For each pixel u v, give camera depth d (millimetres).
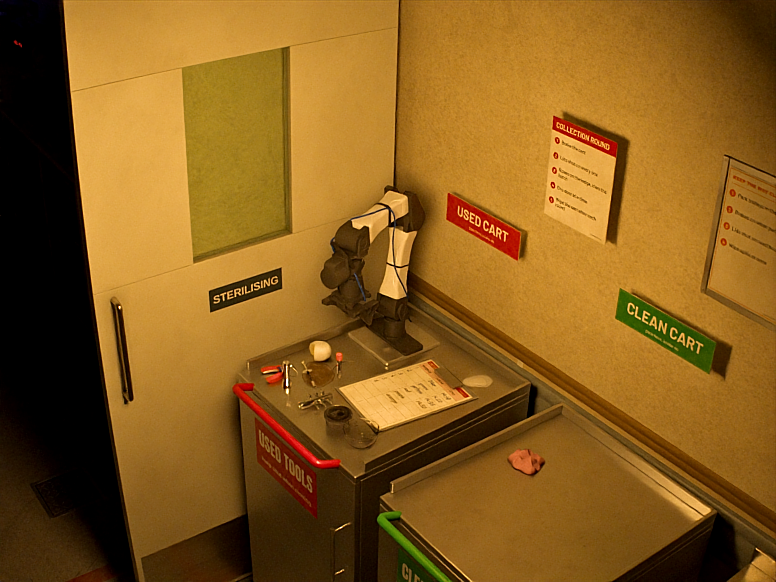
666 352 2381
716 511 2264
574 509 2321
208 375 2907
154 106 2448
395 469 2500
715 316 2223
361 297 2647
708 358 2206
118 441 2799
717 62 2024
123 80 2366
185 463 2989
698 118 2110
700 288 2232
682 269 2270
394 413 2636
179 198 2605
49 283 5116
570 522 2281
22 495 3683
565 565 2158
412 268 3177
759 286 2092
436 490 2378
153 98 2437
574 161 2392
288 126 2741
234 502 3184
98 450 3951
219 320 2851
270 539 2956
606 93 2313
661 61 2149
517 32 2498
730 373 2228
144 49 2365
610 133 2339
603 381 2595
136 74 2380
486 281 2888
